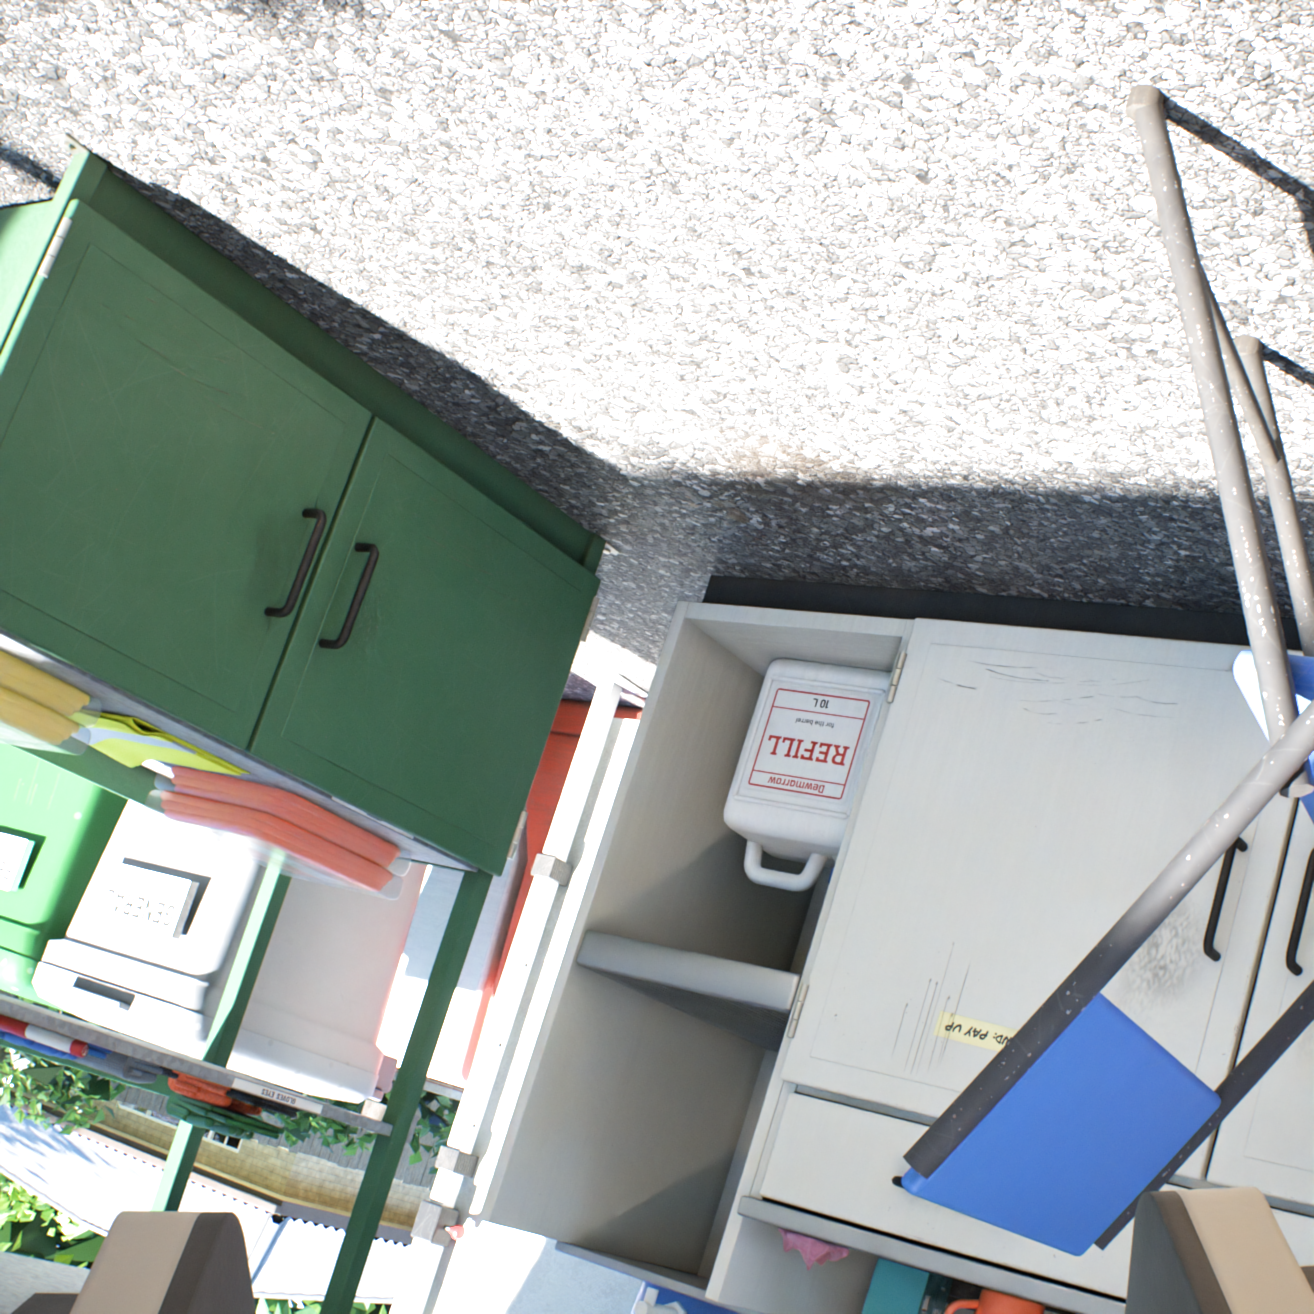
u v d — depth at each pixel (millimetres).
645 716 2673
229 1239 111
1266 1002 2036
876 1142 2226
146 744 2368
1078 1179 1335
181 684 2141
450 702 2499
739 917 2896
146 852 3269
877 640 2540
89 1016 3209
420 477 2408
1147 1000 2109
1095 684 2289
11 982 3319
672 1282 2532
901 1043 2254
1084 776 2252
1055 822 2251
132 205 2037
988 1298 2169
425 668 2455
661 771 2700
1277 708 1151
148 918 3169
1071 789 2255
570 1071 2610
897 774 2393
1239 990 2057
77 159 1976
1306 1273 109
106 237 1983
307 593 2285
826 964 2350
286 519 2238
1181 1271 104
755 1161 2325
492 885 3811
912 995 2269
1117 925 1125
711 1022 2834
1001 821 2290
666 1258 2842
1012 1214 1288
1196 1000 2078
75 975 3198
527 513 2621
